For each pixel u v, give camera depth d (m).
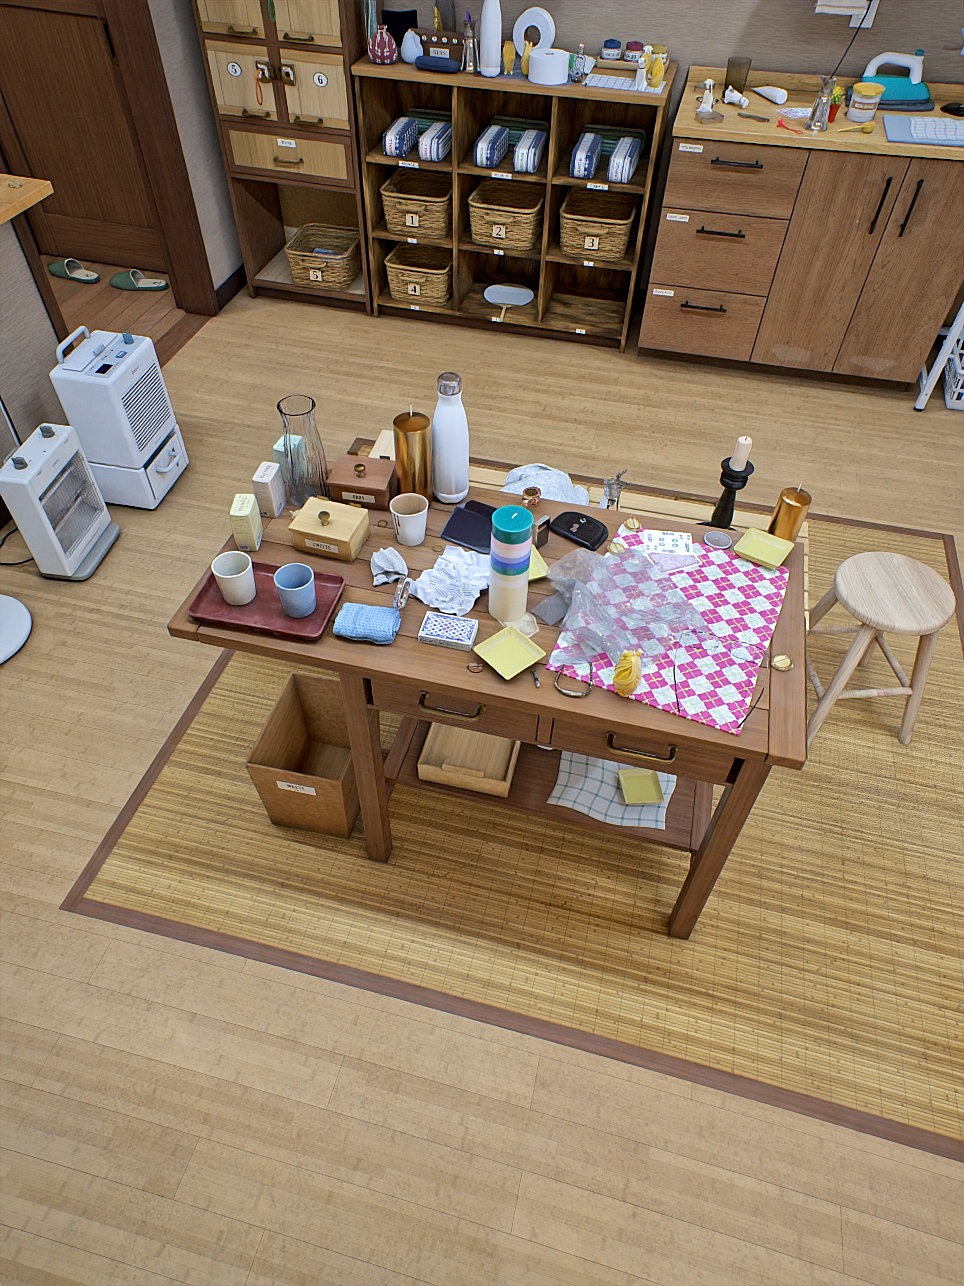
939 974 1.767
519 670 1.320
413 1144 1.537
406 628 1.402
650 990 1.729
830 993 1.735
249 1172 1.506
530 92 2.888
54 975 1.729
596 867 1.910
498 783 1.762
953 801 2.051
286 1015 1.682
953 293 2.950
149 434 2.613
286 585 1.411
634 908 1.845
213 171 3.418
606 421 3.137
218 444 2.987
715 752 1.276
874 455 3.016
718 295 3.141
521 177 3.097
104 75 3.323
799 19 2.919
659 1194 1.496
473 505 1.601
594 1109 1.581
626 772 1.827
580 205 3.401
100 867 1.888
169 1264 1.420
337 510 1.517
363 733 1.538
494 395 3.244
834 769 2.105
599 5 3.023
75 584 2.495
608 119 3.242
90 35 3.234
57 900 1.836
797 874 1.911
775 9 2.915
